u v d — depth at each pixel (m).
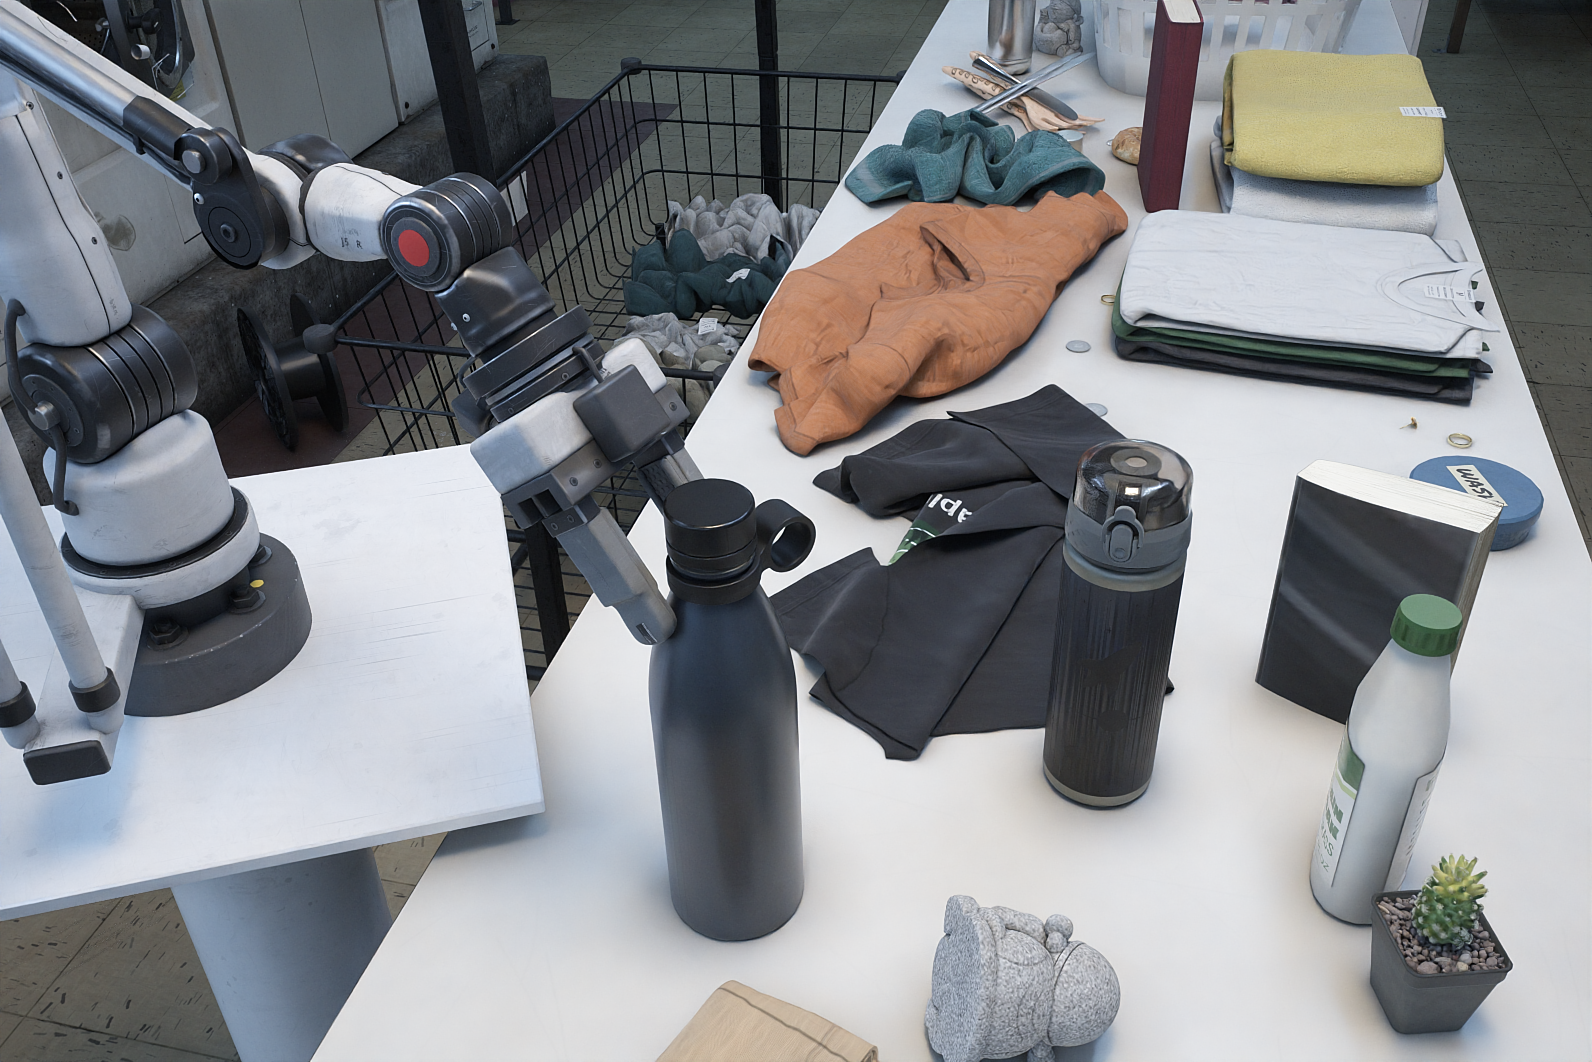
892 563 1.094
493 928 0.824
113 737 0.811
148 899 1.962
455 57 1.468
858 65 5.093
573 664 1.020
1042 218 1.558
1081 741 0.860
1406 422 1.268
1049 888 0.837
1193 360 1.358
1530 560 1.092
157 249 2.997
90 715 0.785
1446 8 5.466
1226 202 1.656
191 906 1.059
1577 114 4.432
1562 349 3.167
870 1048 0.725
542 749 0.947
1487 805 0.883
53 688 0.823
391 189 0.688
